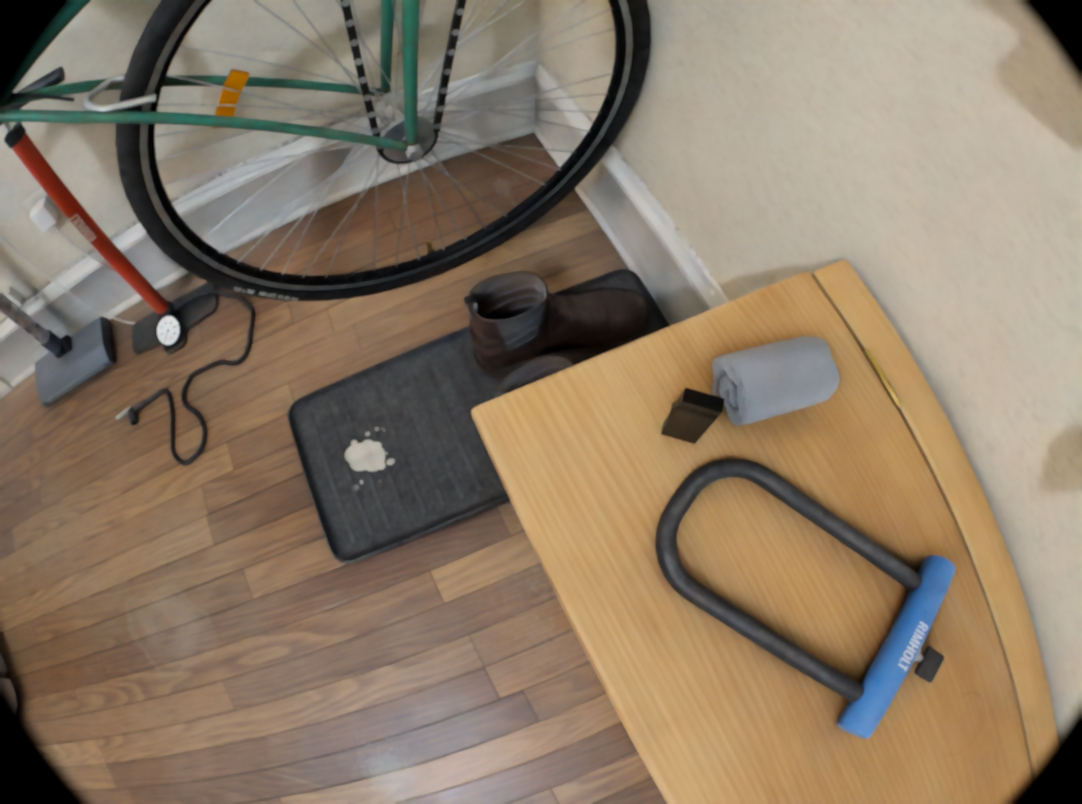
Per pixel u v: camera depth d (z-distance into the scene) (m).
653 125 0.749
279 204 1.023
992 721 0.314
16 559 0.765
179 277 1.023
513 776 0.703
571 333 0.862
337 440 0.862
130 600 0.769
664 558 0.371
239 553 0.820
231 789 0.653
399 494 0.833
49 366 0.879
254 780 0.667
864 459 0.412
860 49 0.355
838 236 0.511
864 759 0.317
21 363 0.893
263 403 0.921
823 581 0.376
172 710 0.699
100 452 0.873
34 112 0.291
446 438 0.868
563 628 0.796
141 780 0.627
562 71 0.929
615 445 0.415
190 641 0.754
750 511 0.397
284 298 0.775
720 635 0.363
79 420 0.896
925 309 0.434
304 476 0.831
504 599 0.812
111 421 0.898
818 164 0.488
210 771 0.662
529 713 0.745
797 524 0.393
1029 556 0.368
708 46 0.543
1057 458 0.318
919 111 0.335
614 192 0.954
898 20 0.298
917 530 0.389
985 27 0.225
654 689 0.349
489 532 0.850
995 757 0.298
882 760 0.315
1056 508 0.327
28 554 0.774
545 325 0.812
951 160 0.330
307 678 0.749
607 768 0.710
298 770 0.684
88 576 0.776
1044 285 0.288
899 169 0.391
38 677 0.670
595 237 1.057
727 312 0.460
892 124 0.371
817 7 0.367
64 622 0.731
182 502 0.847
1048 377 0.311
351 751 0.706
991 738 0.307
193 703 0.710
